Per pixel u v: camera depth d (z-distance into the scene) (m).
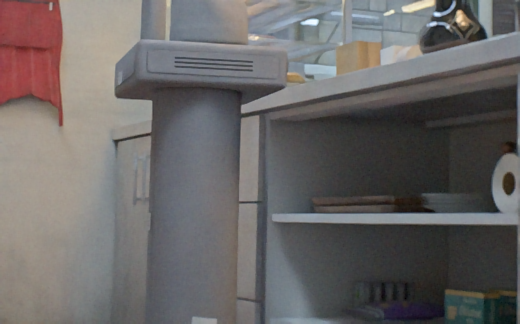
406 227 3.063
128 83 2.280
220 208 2.210
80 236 4.098
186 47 2.206
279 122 2.981
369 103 2.529
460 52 2.101
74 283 4.069
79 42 4.189
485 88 2.209
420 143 3.109
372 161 3.055
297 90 2.744
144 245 3.786
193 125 2.217
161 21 2.488
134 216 3.911
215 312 2.178
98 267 4.105
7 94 4.026
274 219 2.925
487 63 2.023
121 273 4.001
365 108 2.636
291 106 2.840
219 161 2.220
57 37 4.124
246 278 2.978
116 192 4.130
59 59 4.112
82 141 4.146
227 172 2.229
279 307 2.916
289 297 2.928
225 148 2.232
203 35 2.256
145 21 2.486
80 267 4.084
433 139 3.124
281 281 2.927
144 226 3.801
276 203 2.950
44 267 4.042
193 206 2.195
